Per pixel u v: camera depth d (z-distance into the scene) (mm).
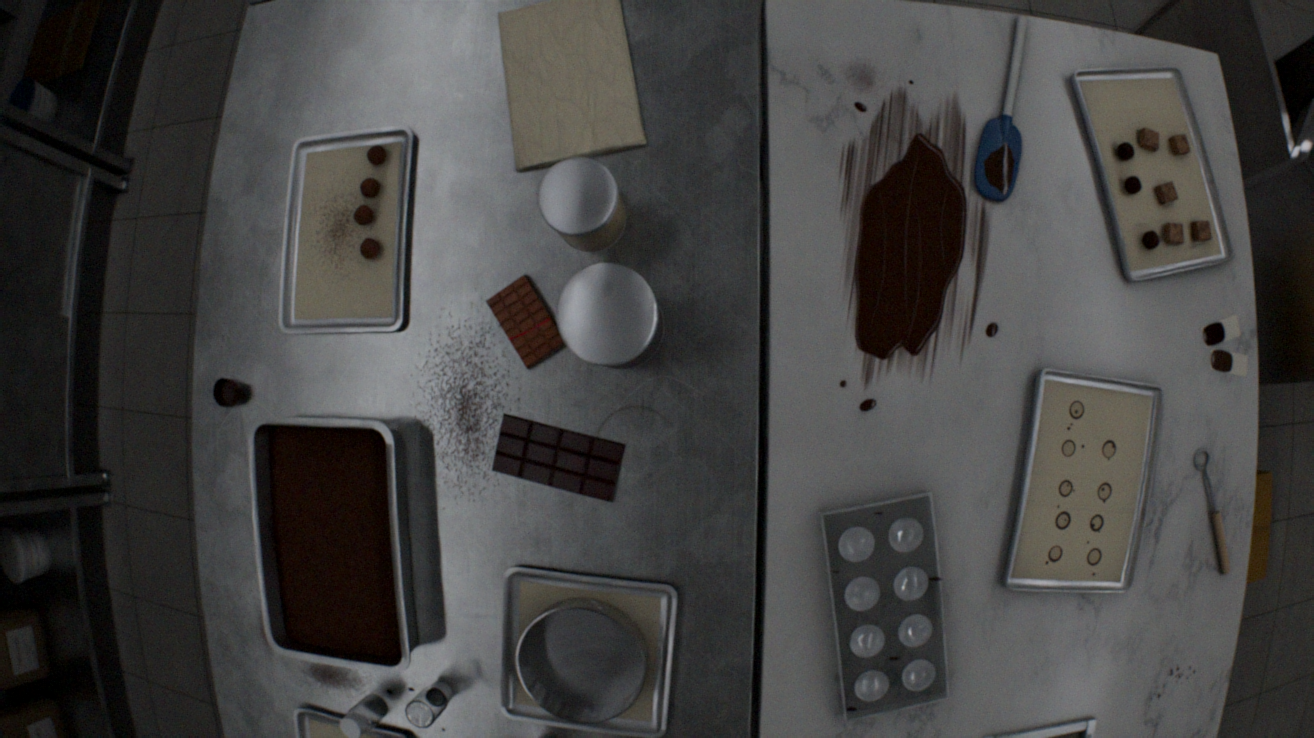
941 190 909
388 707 844
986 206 908
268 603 800
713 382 888
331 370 894
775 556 865
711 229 908
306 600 831
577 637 852
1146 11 1891
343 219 912
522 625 854
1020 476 871
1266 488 1541
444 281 905
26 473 1381
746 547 867
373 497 846
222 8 1930
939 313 892
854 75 929
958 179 911
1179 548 854
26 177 1400
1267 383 1572
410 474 879
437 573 865
